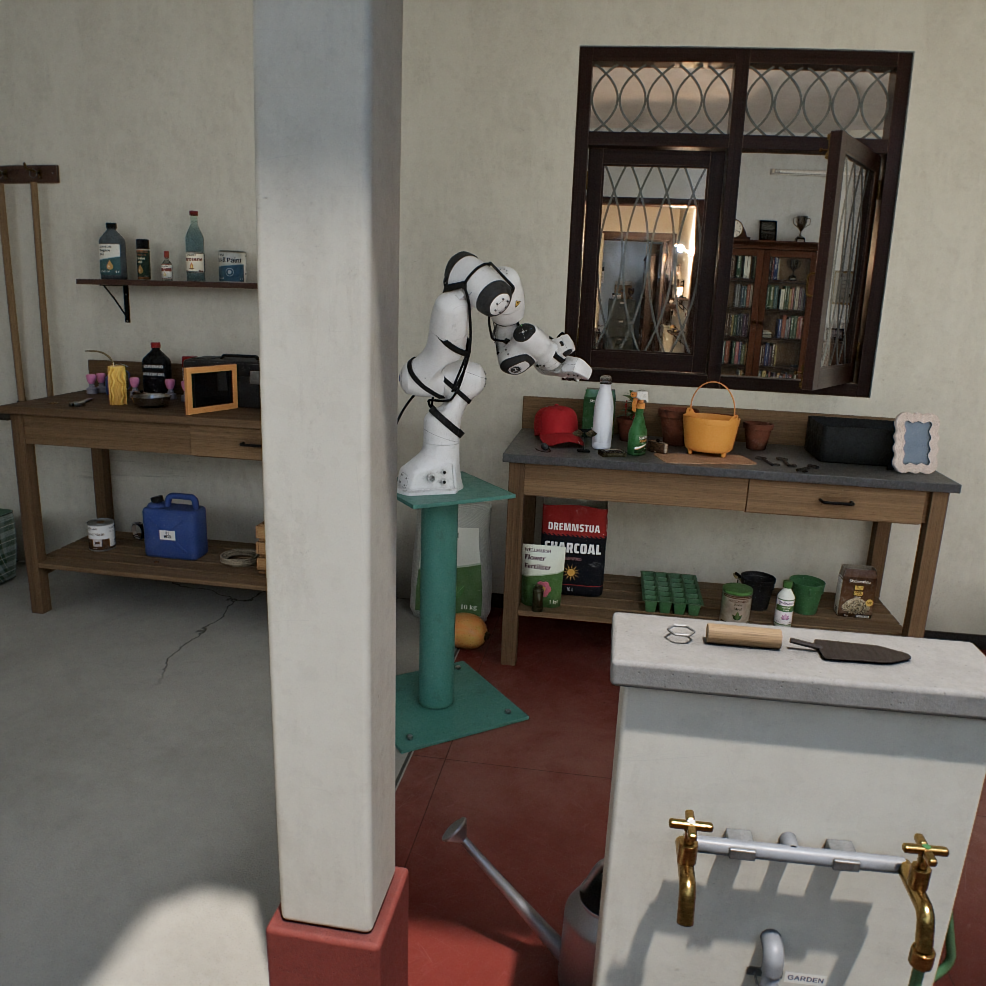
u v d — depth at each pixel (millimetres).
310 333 1069
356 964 1287
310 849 1269
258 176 1031
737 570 3294
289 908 1305
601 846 1982
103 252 3258
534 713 2614
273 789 2157
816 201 7033
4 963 1540
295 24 978
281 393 1095
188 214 3289
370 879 1272
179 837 1946
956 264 2897
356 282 1043
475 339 3233
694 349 3178
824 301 2653
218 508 3585
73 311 3468
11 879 1768
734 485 2674
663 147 2993
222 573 3155
